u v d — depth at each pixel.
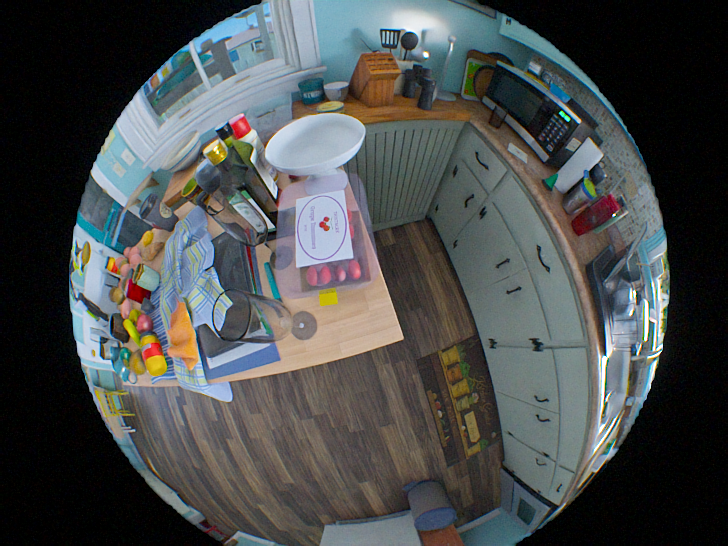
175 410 0.961
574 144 0.324
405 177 0.927
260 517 0.660
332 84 0.496
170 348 0.269
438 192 1.154
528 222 0.551
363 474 0.928
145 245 0.401
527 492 0.424
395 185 0.974
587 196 0.312
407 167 0.854
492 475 0.848
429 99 0.479
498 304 0.880
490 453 0.927
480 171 0.699
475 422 1.016
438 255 1.361
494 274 0.860
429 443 0.997
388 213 1.235
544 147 0.430
